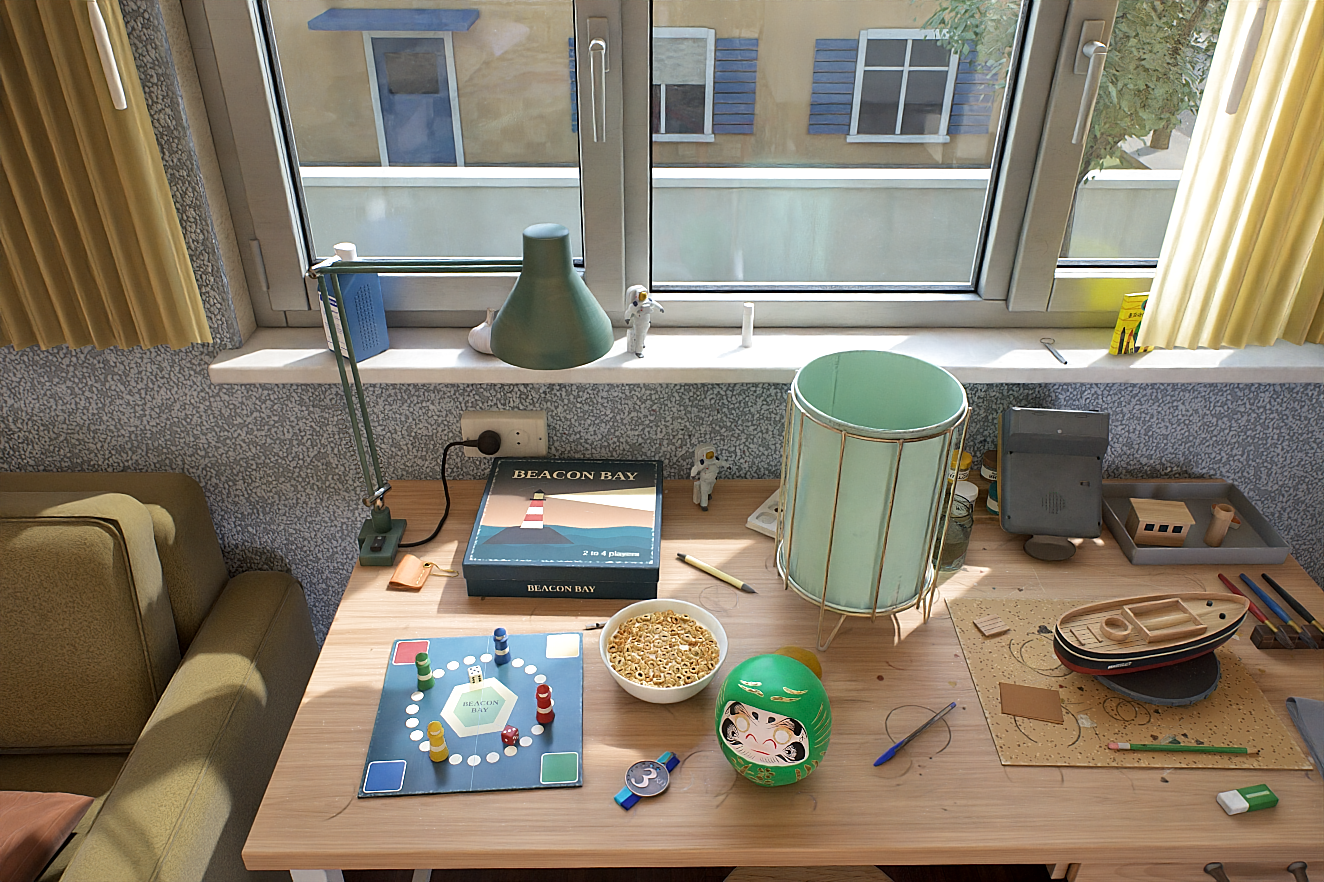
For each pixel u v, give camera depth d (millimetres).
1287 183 1348
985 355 1519
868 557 1207
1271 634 1291
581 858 1046
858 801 1096
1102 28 1328
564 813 1080
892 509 1155
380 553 1429
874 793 1105
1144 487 1581
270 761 1515
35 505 1394
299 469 1635
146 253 1362
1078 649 1202
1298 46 1261
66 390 1548
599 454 1627
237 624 1545
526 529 1414
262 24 1352
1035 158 1452
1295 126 1294
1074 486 1446
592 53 1299
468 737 1163
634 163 1448
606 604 1369
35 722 1473
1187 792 1110
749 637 1316
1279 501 1700
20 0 1198
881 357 1278
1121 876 1118
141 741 1357
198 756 1335
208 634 1527
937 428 1124
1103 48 1308
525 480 1519
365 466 1419
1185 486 1581
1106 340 1567
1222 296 1442
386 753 1142
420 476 1646
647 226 1500
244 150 1407
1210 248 1407
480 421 1558
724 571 1431
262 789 1483
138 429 1589
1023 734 1175
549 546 1381
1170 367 1493
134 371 1531
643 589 1366
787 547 1296
